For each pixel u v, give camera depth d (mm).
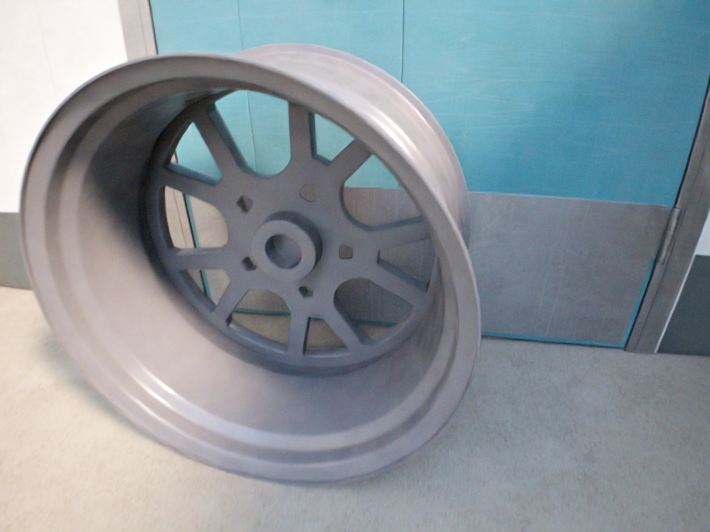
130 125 483
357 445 613
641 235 749
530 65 651
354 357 784
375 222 832
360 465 591
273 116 765
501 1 613
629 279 796
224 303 780
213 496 612
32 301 1072
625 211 734
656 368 831
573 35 617
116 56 756
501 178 749
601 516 570
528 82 664
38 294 538
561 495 604
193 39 718
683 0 557
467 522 576
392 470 652
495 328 906
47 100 824
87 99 394
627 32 598
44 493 598
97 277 602
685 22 572
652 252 760
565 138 695
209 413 677
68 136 424
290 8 669
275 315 1013
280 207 660
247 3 675
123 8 706
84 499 596
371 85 564
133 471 644
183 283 775
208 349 753
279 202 656
